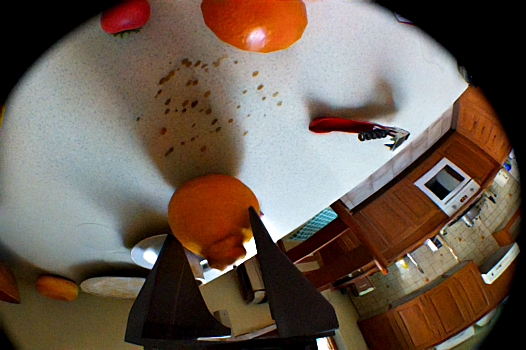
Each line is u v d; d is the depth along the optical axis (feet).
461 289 2.573
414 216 4.177
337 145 0.442
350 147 0.458
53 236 0.399
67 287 0.623
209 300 2.313
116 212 0.429
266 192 0.544
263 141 0.383
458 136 2.910
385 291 5.332
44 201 0.291
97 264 0.628
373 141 0.453
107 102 0.201
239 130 0.343
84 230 0.437
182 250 0.394
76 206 0.355
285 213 0.682
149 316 0.235
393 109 0.346
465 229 3.435
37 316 0.663
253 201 0.361
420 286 4.325
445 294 2.989
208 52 0.186
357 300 6.049
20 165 0.182
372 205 5.432
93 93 0.174
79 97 0.165
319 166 0.502
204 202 0.305
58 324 0.794
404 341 3.323
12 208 0.236
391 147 0.315
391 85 0.272
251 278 2.742
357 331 4.615
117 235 0.511
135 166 0.338
